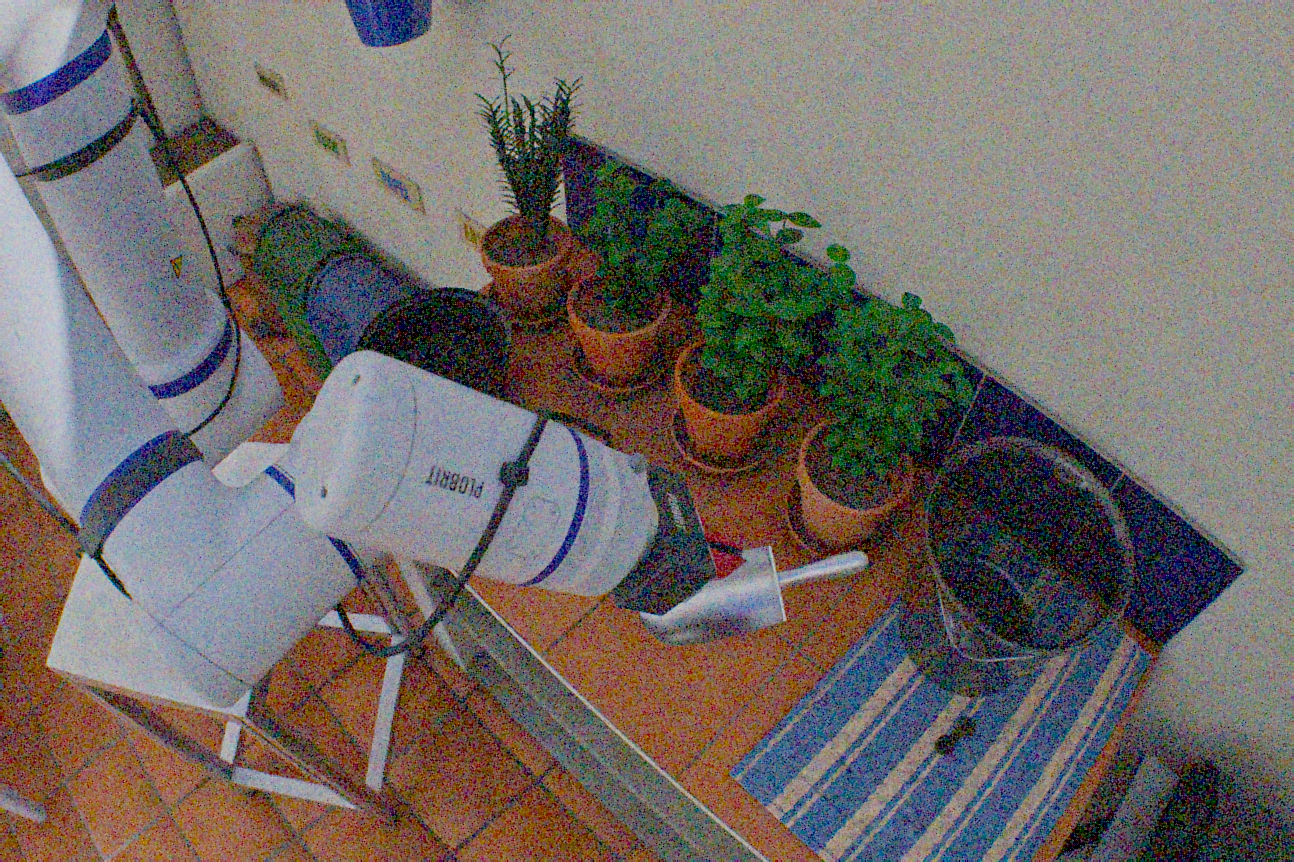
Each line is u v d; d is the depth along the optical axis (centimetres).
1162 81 46.8
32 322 40.9
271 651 45.3
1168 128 48.9
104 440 41.8
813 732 76.6
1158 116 49.0
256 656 44.3
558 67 105.3
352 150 176.8
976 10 56.9
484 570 43.2
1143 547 73.6
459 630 154.1
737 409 92.0
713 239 102.9
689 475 98.2
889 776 72.7
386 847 145.5
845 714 77.6
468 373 105.0
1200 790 64.6
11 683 164.0
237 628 43.1
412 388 38.9
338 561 47.4
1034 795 69.0
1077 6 49.0
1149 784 72.9
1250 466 57.7
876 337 78.1
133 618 98.1
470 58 119.3
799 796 72.4
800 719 77.7
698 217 94.5
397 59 136.1
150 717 114.9
